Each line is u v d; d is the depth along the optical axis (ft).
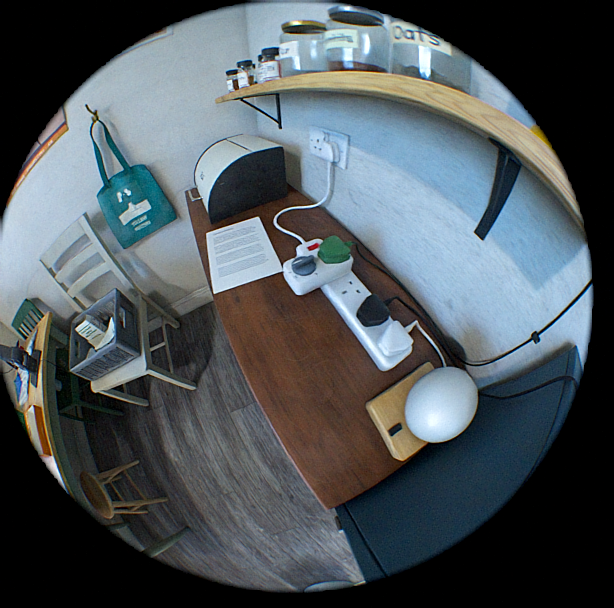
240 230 1.617
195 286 3.807
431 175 0.725
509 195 0.387
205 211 1.854
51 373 1.190
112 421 2.652
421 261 1.084
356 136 0.993
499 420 0.405
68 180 1.023
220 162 1.495
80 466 1.263
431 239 0.939
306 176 1.801
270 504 2.056
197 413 3.007
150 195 1.970
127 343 1.910
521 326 0.512
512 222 0.431
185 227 2.767
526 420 0.235
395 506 0.400
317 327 1.128
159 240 2.657
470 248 0.717
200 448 2.632
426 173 0.745
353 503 0.590
